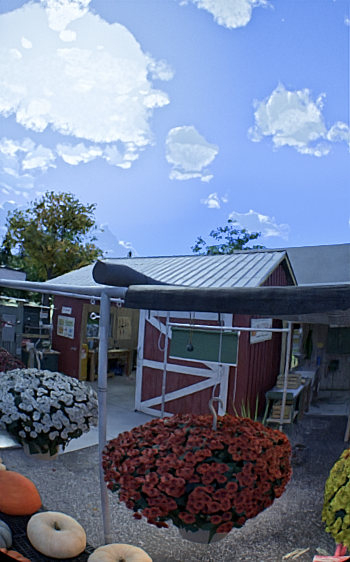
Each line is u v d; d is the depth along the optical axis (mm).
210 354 4659
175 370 6009
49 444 1474
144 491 751
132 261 9579
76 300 7975
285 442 1081
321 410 6122
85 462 3490
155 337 6453
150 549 1768
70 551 983
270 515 2330
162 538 1968
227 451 956
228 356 4506
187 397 5749
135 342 11202
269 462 899
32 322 7660
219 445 916
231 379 5453
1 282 2068
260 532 2021
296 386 5408
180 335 5005
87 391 1701
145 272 7908
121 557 951
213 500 722
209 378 5632
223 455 919
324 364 8172
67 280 8231
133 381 9137
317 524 1983
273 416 5215
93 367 8536
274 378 7095
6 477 1392
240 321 5661
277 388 5607
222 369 5530
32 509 1319
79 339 7627
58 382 1601
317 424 5234
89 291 1553
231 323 5675
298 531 1924
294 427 5231
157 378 6191
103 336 1457
